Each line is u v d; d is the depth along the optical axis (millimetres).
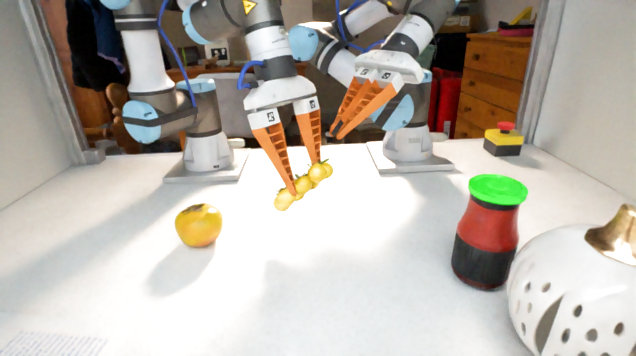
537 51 825
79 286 473
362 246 536
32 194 757
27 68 775
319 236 565
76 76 2597
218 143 806
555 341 287
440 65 2690
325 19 3254
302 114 543
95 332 398
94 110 2998
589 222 567
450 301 423
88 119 3025
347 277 472
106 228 613
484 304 416
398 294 439
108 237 586
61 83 843
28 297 455
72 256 539
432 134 822
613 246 284
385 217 611
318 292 448
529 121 907
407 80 531
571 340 275
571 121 776
